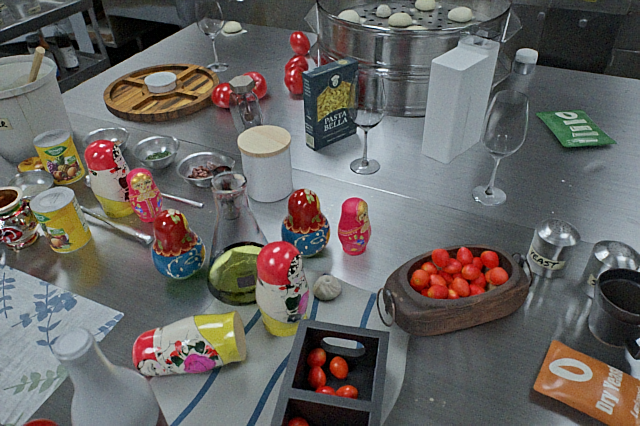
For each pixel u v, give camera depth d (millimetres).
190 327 701
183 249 830
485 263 801
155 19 3151
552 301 825
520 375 722
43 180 1107
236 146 1226
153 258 843
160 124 1322
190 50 1716
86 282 887
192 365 693
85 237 960
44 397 715
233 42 1763
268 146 983
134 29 3549
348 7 1563
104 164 946
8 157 1192
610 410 645
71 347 443
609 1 2039
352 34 1225
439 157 1143
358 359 721
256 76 1379
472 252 828
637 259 777
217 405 698
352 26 1211
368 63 1242
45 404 707
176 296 856
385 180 1100
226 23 1918
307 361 712
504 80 1469
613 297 780
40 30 2521
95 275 900
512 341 767
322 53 1367
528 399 693
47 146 1056
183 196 1075
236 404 698
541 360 740
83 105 1419
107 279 892
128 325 811
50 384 731
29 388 726
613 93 1387
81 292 869
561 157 1151
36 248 960
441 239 948
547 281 859
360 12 1526
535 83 1448
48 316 829
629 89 1403
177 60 1652
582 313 805
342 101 1172
